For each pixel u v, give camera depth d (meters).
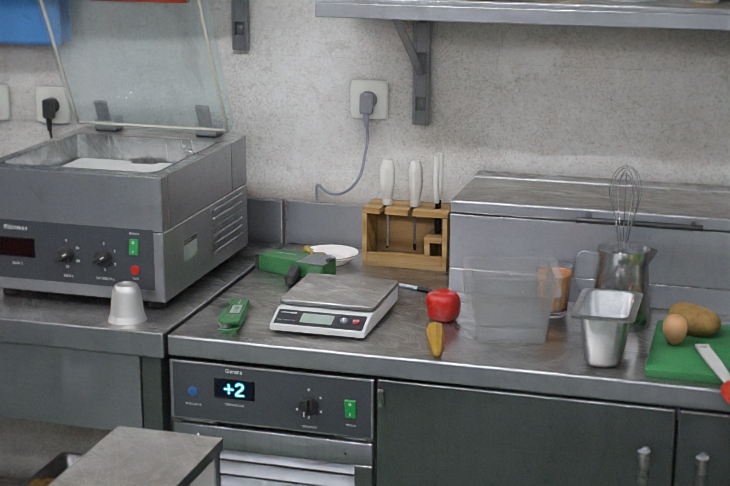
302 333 2.637
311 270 2.931
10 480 3.620
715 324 2.558
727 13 2.603
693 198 2.865
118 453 1.304
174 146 3.062
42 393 2.754
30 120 3.397
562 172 3.069
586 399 2.441
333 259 2.990
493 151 3.100
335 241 3.233
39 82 3.365
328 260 2.979
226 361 2.629
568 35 2.993
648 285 2.653
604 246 2.695
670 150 2.993
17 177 2.770
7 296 2.858
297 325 2.624
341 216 3.214
